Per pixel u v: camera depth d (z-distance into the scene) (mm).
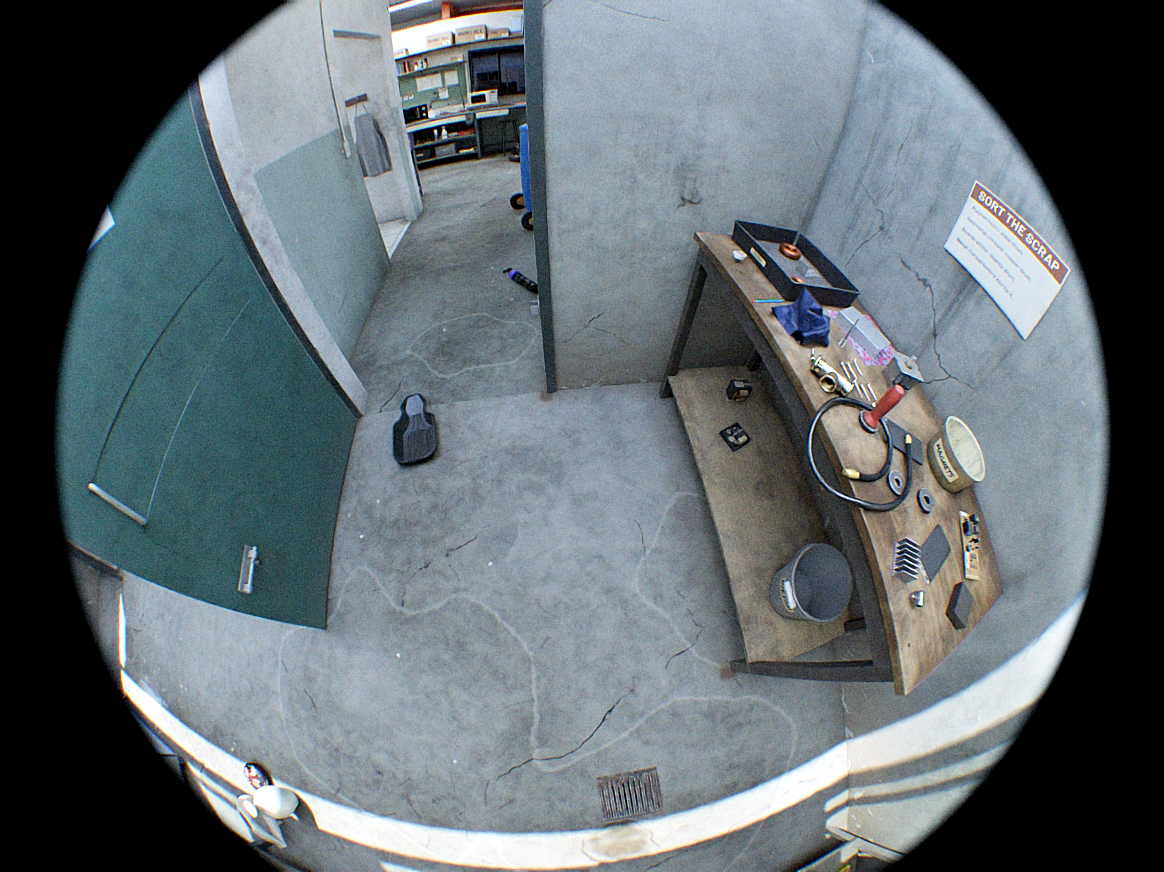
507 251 2464
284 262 908
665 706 989
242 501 748
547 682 1040
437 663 1049
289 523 979
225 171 449
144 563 313
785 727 892
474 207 3039
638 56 525
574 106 656
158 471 416
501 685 1025
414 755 832
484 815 719
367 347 1899
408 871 471
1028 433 324
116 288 204
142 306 314
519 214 2881
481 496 1416
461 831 660
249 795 407
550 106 649
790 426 1395
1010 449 384
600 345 1493
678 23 422
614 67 556
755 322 786
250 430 816
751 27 392
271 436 927
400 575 1219
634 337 1476
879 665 397
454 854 581
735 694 995
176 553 436
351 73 1455
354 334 1896
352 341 1873
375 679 981
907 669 329
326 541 1206
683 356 1617
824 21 285
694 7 367
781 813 658
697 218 1003
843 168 719
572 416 1636
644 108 670
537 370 1785
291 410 1052
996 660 296
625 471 1491
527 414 1638
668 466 1507
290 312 995
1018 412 353
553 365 1544
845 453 558
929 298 586
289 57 501
